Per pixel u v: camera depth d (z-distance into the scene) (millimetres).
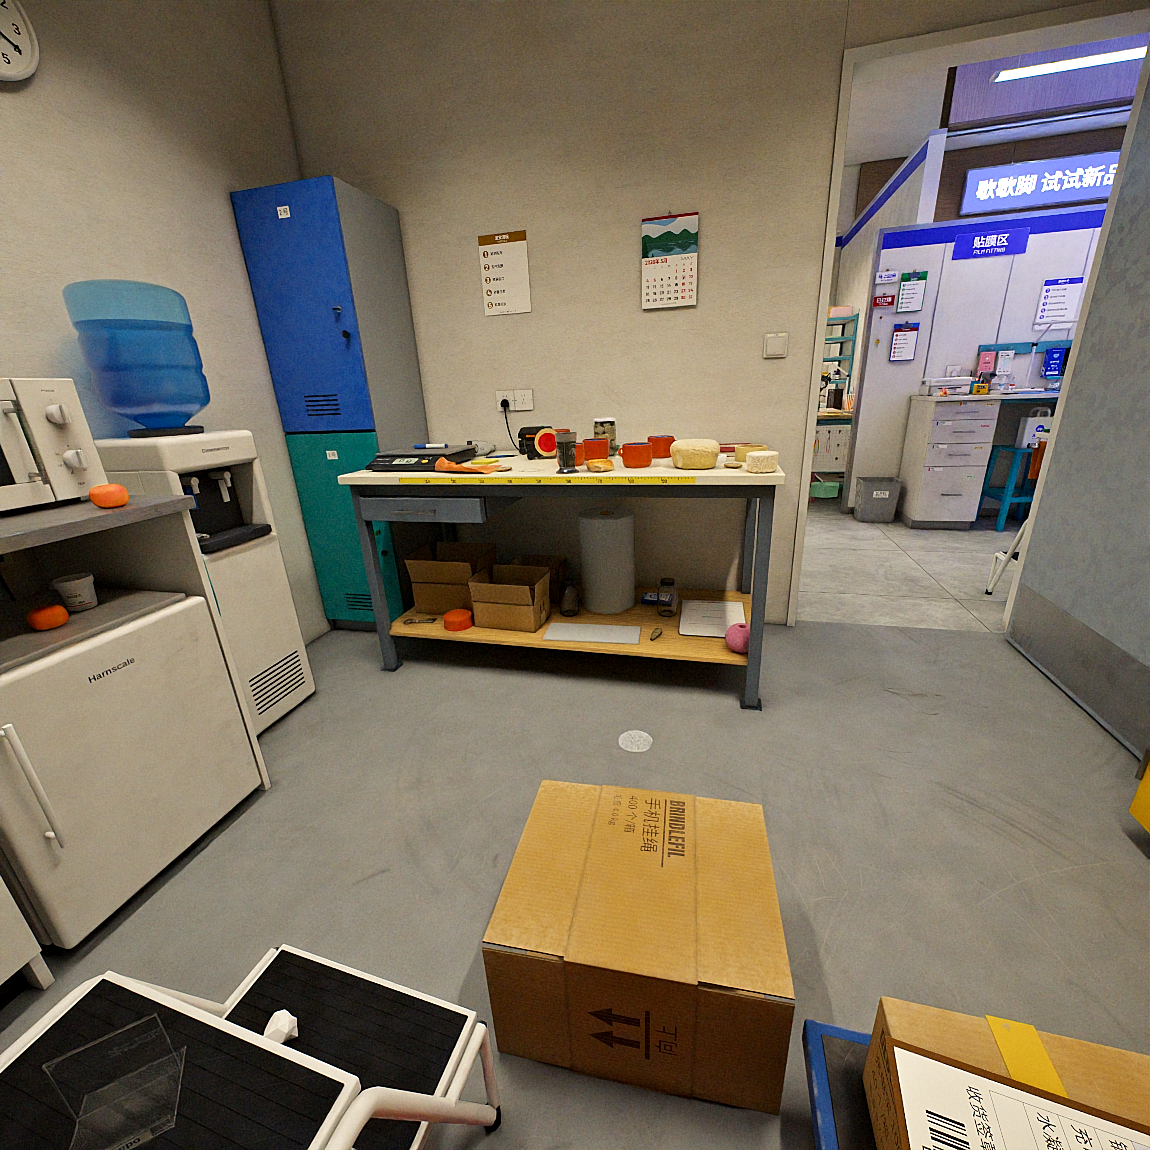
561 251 2076
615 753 1579
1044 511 1911
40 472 1073
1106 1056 568
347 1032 724
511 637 1982
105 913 1088
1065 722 1622
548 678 2007
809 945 1019
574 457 1658
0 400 1039
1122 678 1517
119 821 1106
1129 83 3088
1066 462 1803
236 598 1615
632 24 1784
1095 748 1506
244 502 1724
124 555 1319
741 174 1847
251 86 1982
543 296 2149
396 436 2234
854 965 981
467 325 2268
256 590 1685
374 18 1971
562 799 1054
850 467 4075
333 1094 486
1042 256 3376
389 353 2162
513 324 2217
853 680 1899
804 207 1833
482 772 1526
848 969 975
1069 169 5105
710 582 2378
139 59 1605
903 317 3669
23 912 1023
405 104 2042
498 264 2149
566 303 2136
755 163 1826
